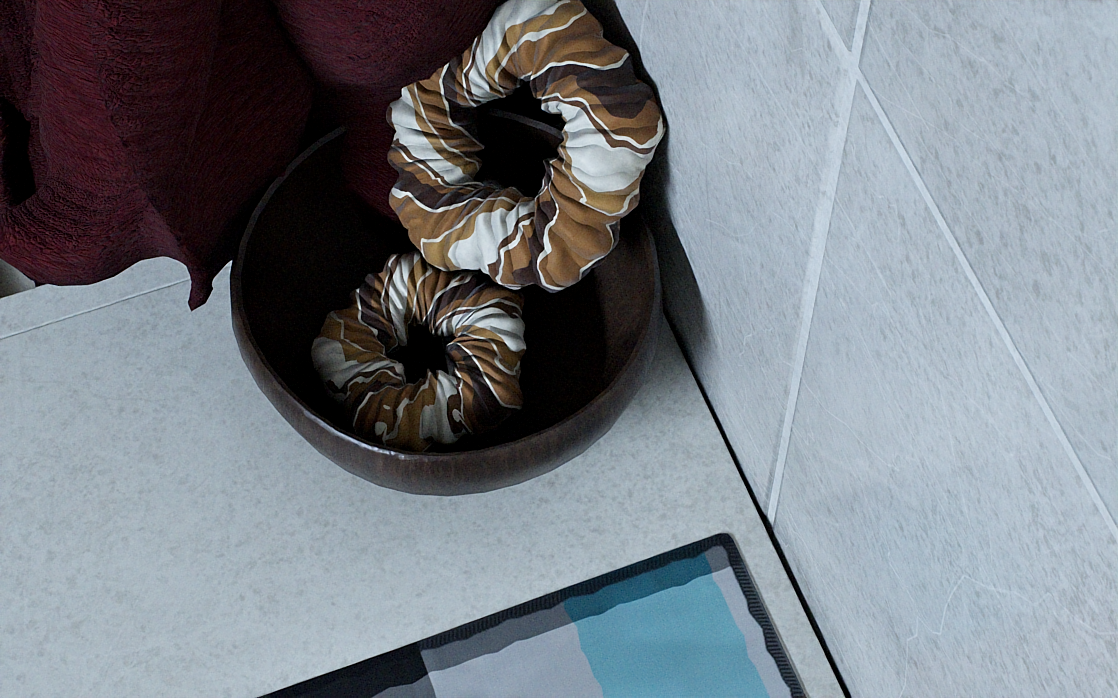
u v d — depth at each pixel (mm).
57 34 738
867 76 555
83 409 824
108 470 811
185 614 783
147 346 838
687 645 776
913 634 674
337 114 805
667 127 759
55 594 787
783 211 660
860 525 691
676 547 796
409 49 725
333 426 747
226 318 844
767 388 743
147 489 807
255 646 777
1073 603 536
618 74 754
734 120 679
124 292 850
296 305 823
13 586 788
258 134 764
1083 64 436
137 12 656
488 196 774
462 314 796
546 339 830
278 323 813
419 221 786
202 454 815
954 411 573
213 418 822
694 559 793
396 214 832
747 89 656
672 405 825
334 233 835
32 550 795
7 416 823
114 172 748
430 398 779
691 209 764
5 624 781
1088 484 505
